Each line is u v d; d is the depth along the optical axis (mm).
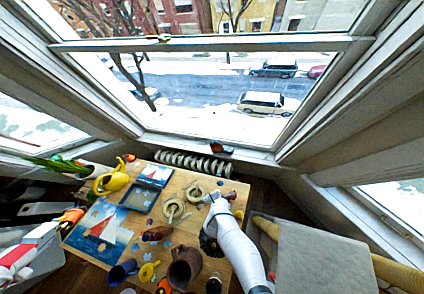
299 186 1135
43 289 1170
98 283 1157
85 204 1585
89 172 1003
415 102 359
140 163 1042
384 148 475
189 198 816
